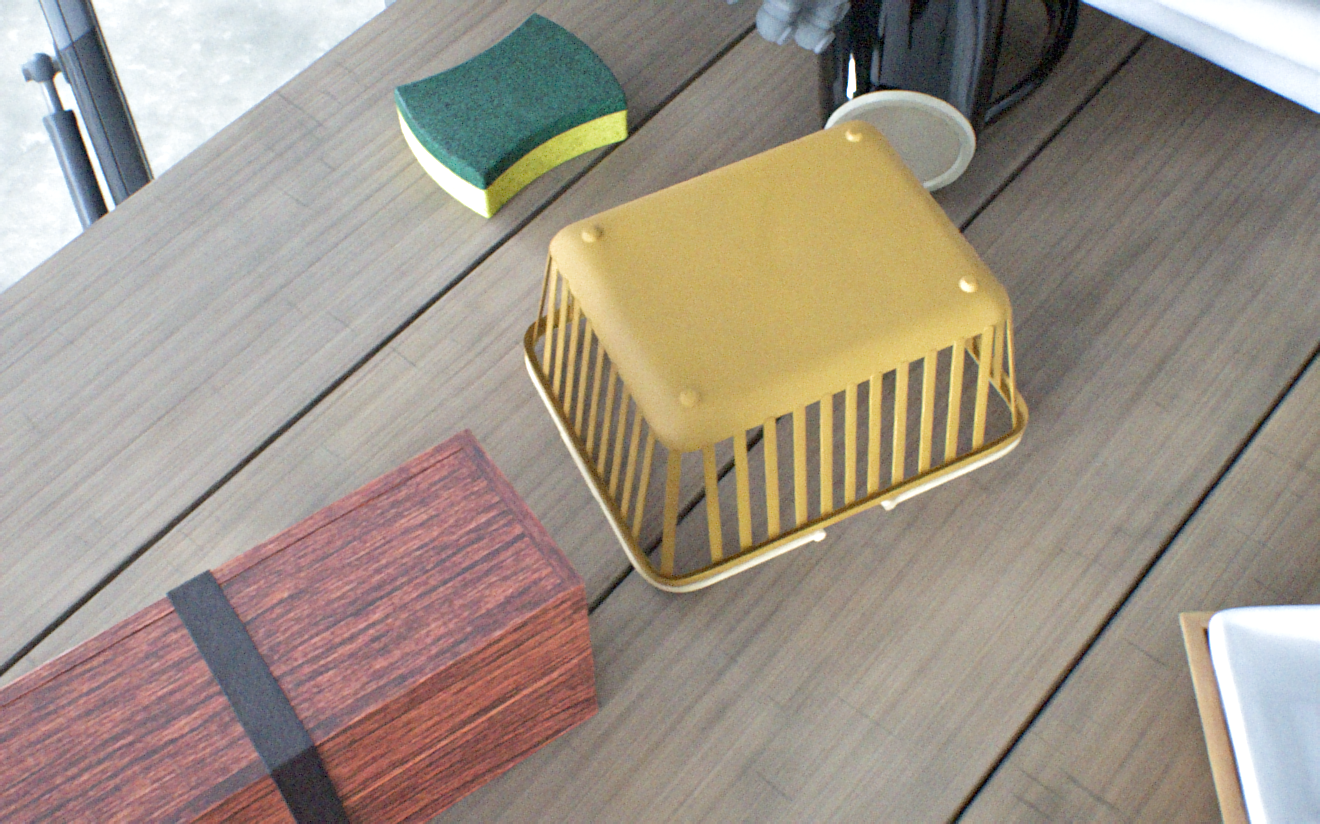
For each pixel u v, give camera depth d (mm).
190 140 1976
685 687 603
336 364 692
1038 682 601
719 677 605
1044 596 621
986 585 625
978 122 699
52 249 1882
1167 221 726
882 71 686
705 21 807
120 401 684
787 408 582
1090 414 668
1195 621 573
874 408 603
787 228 620
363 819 543
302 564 527
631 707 599
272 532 646
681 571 631
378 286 716
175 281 720
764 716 596
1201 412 667
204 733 494
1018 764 583
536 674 545
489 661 519
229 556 640
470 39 804
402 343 698
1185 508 642
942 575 627
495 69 752
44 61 1277
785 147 646
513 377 686
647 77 786
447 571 524
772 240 617
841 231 618
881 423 668
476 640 509
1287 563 627
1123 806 573
